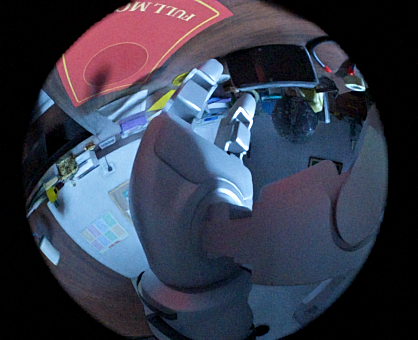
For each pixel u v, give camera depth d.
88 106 0.072
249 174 0.080
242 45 0.061
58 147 0.126
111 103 0.114
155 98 0.207
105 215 0.620
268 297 0.643
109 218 0.648
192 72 0.062
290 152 1.337
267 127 1.437
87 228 0.462
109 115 0.154
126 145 0.721
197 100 0.062
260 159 1.805
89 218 0.497
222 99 0.378
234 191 0.054
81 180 0.454
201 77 0.068
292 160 1.363
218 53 0.082
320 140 0.876
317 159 1.006
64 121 0.227
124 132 0.320
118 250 0.681
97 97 0.072
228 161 0.064
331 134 0.692
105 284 0.273
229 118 0.098
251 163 1.985
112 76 0.055
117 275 0.555
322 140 0.849
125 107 0.167
